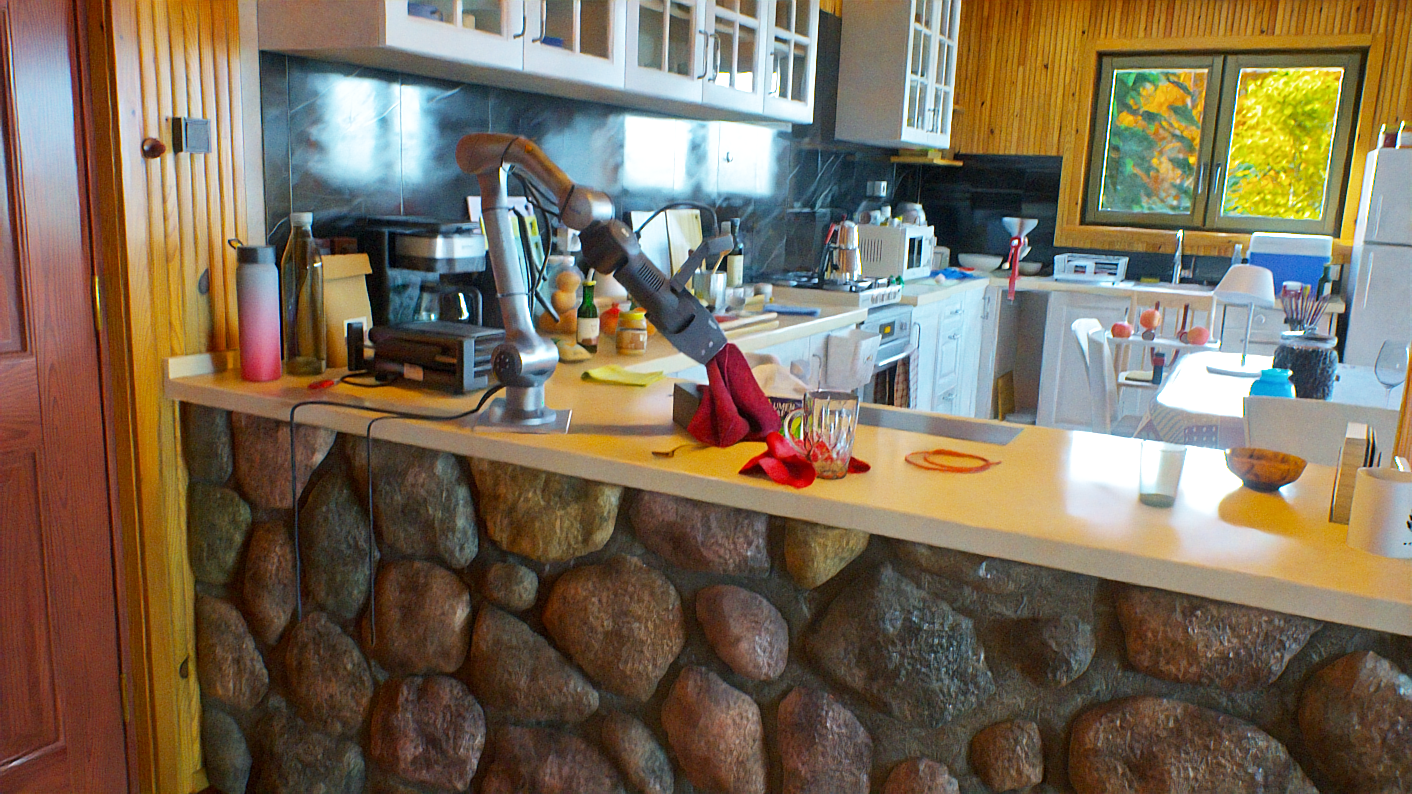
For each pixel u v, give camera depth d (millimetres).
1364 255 4829
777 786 1656
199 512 2163
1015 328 6077
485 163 1779
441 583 1902
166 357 2118
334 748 2095
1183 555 1312
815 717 1592
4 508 1929
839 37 4941
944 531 1422
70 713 2087
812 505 1506
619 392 2168
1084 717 1416
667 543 1662
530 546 1786
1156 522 1443
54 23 1897
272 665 2165
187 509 2204
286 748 2153
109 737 2168
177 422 2160
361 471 1954
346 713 2066
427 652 1935
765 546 1597
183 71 2074
